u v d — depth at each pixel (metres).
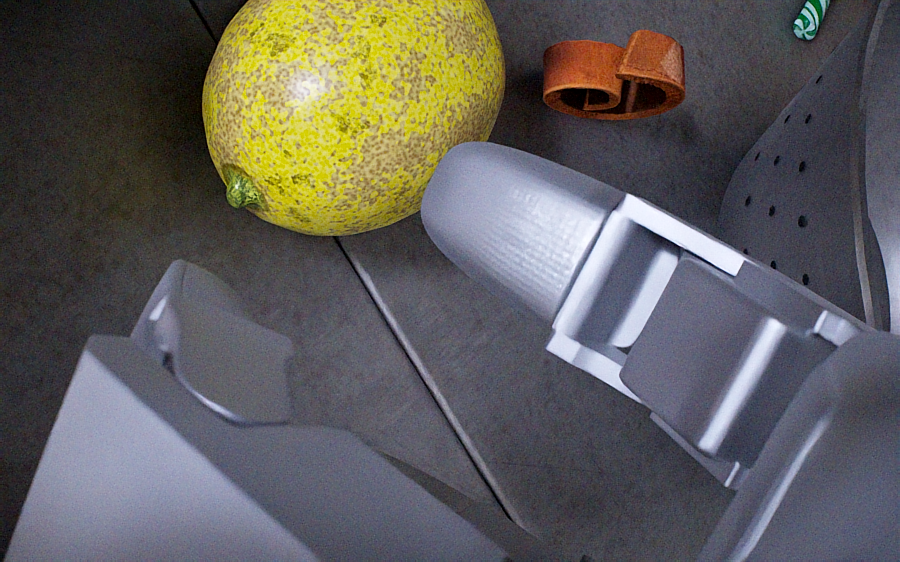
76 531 0.084
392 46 0.255
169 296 0.107
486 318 0.354
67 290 0.269
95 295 0.273
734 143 0.453
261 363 0.102
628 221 0.153
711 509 0.411
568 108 0.384
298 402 0.306
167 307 0.105
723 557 0.094
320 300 0.316
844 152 0.330
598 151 0.398
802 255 0.353
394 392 0.327
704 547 0.112
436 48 0.262
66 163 0.273
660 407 0.137
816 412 0.093
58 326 0.266
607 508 0.376
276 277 0.308
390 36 0.255
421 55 0.259
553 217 0.156
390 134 0.257
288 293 0.309
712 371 0.131
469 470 0.341
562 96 0.378
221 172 0.273
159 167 0.290
